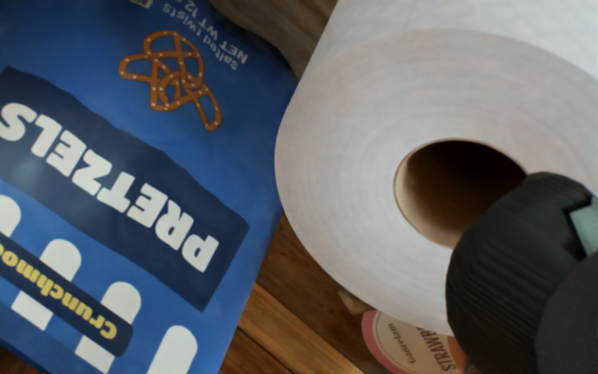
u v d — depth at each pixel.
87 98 0.658
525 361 0.158
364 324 0.748
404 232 0.483
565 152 0.443
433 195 0.494
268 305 1.086
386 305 0.506
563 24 0.434
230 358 1.035
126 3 0.696
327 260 0.501
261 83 0.714
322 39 0.481
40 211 0.634
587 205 0.165
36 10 0.674
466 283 0.167
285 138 0.473
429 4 0.442
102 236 0.644
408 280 0.496
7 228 0.625
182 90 0.682
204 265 0.662
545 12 0.436
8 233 0.624
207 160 0.676
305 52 0.738
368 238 0.489
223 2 0.734
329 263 0.502
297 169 0.480
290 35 0.735
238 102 0.702
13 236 0.625
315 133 0.468
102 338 0.624
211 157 0.678
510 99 0.438
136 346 0.632
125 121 0.663
